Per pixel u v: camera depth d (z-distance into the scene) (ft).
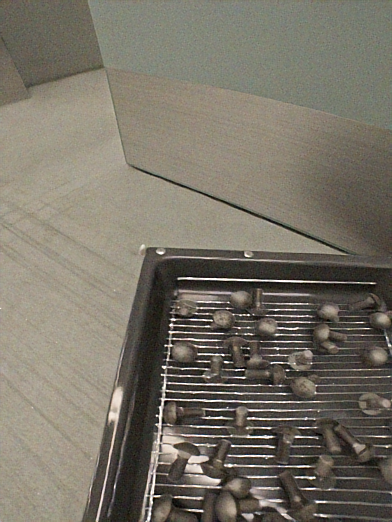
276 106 1.380
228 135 1.673
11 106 3.524
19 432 1.159
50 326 1.498
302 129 1.395
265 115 1.449
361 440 1.144
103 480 0.869
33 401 1.245
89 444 1.137
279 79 1.275
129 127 2.091
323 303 1.452
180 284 1.638
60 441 1.141
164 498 0.926
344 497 1.019
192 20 1.286
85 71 4.475
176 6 1.280
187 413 1.130
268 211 1.946
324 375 1.334
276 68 1.245
